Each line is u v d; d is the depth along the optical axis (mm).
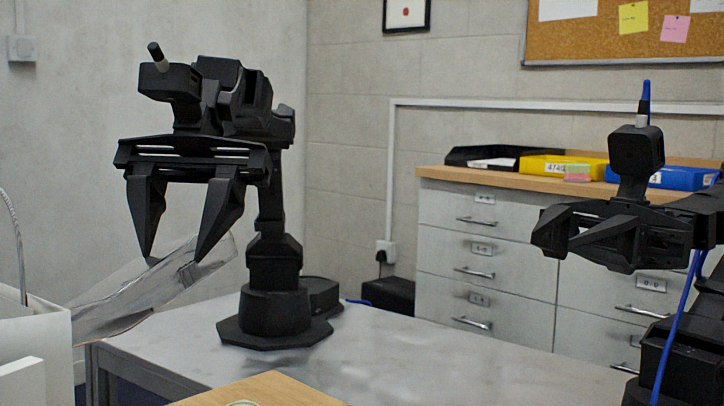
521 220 1915
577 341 1827
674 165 1864
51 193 2434
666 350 811
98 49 2492
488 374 1082
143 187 633
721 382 795
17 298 491
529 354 1174
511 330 1970
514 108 2445
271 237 1196
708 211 742
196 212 2876
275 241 1196
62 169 2451
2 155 2302
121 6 2535
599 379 1075
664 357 807
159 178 665
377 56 2886
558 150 2242
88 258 2561
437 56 2665
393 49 2820
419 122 2757
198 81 617
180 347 1161
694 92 2015
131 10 2564
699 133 2015
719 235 752
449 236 2099
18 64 2303
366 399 979
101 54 2502
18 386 373
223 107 674
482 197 2000
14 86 2302
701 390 791
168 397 1079
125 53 2568
